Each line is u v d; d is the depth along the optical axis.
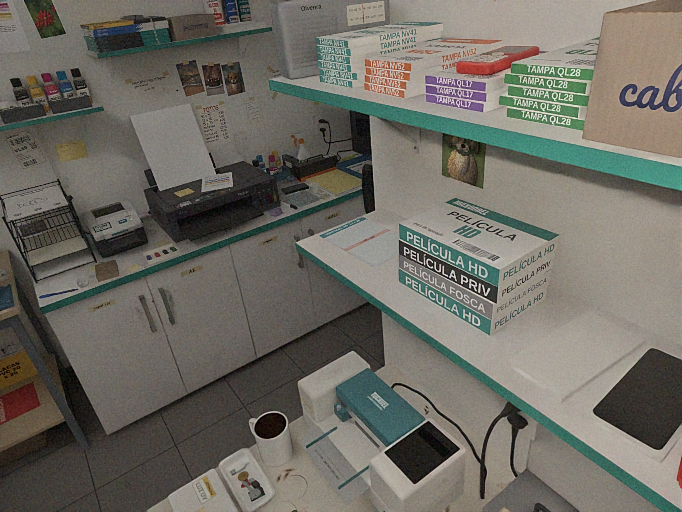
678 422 0.541
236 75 2.486
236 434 2.168
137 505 1.916
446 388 1.179
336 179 2.583
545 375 0.617
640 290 0.673
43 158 2.133
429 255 0.746
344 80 0.717
